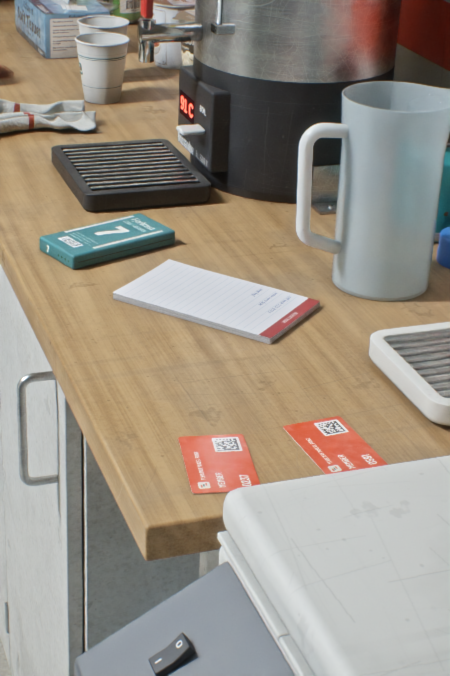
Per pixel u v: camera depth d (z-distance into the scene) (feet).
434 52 5.482
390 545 2.687
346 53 4.982
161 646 2.761
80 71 6.354
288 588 2.559
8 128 5.843
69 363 3.892
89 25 6.545
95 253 4.549
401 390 3.778
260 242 4.828
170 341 4.054
